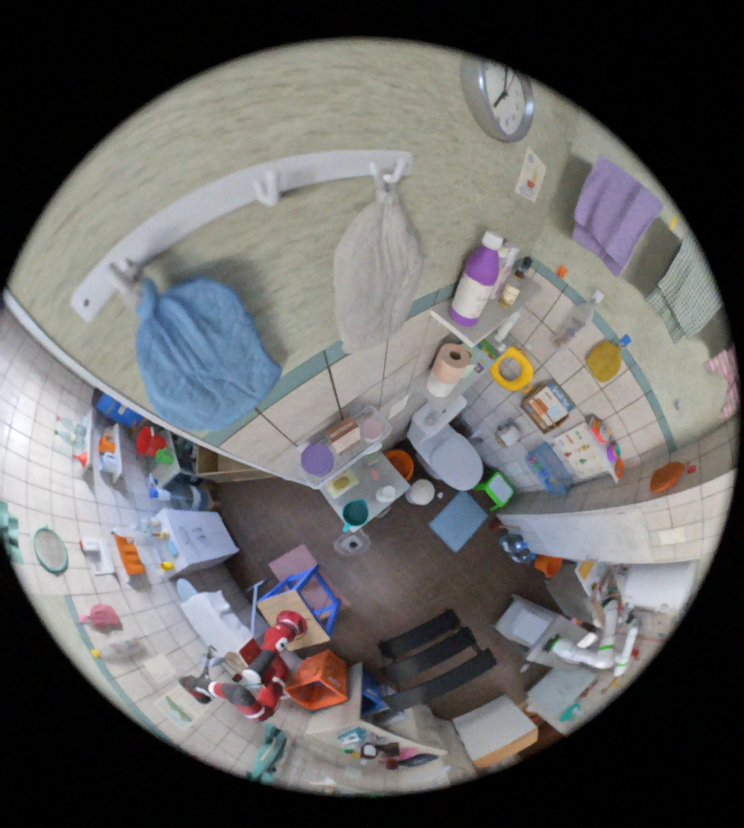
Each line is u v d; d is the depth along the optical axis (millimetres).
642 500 342
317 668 928
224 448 373
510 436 1291
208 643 649
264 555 1677
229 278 166
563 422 884
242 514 1827
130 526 811
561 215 331
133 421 1234
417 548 1694
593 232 214
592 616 594
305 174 111
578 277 459
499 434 1554
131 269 72
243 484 1946
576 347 659
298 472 779
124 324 109
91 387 920
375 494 1153
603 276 349
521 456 1434
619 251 173
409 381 817
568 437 930
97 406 874
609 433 604
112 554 537
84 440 677
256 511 1844
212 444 338
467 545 1668
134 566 625
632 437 498
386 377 643
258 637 654
